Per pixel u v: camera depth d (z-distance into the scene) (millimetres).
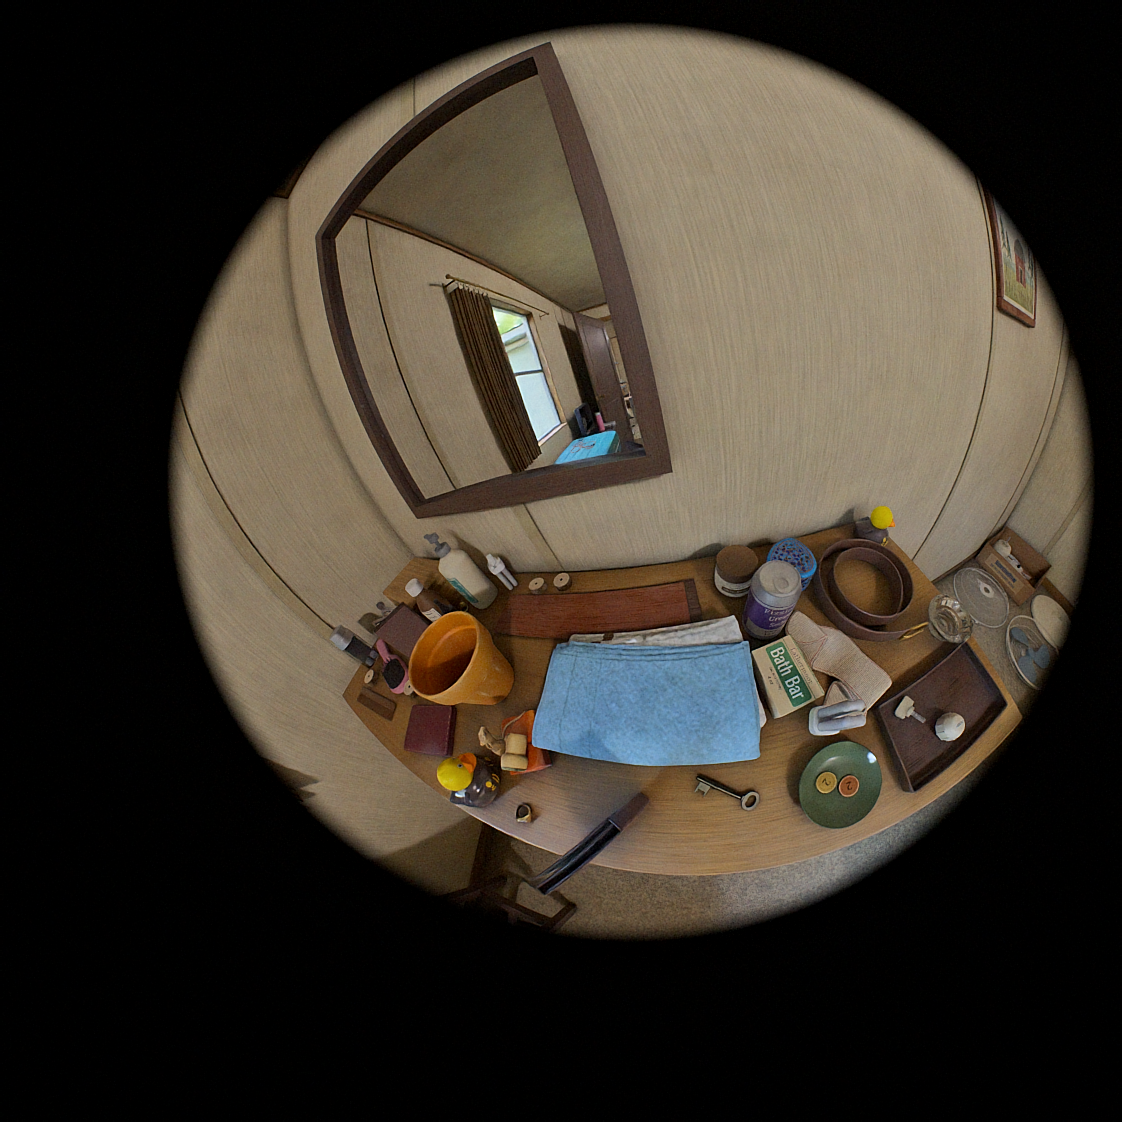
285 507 188
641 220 171
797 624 243
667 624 315
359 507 402
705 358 260
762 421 295
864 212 99
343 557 325
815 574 301
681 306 229
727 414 295
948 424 229
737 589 316
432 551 526
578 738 167
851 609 217
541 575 481
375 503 453
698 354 258
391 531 497
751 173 114
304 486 244
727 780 114
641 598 370
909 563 231
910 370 207
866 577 259
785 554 317
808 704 156
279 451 177
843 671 163
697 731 156
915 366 200
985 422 189
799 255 168
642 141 101
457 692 163
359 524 394
